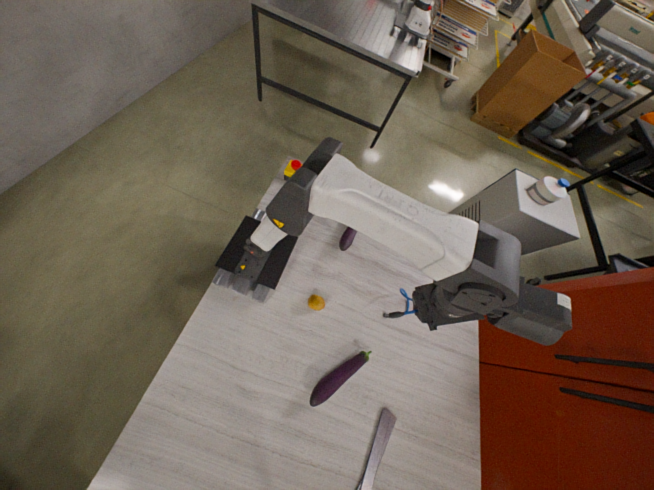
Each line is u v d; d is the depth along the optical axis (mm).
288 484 482
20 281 1085
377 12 1709
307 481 491
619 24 2364
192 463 462
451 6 2543
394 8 1824
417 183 2033
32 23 1082
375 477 520
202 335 560
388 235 227
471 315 334
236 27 2389
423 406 608
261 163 1722
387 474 528
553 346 682
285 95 2128
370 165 1991
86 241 1223
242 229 654
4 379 937
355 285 710
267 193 780
